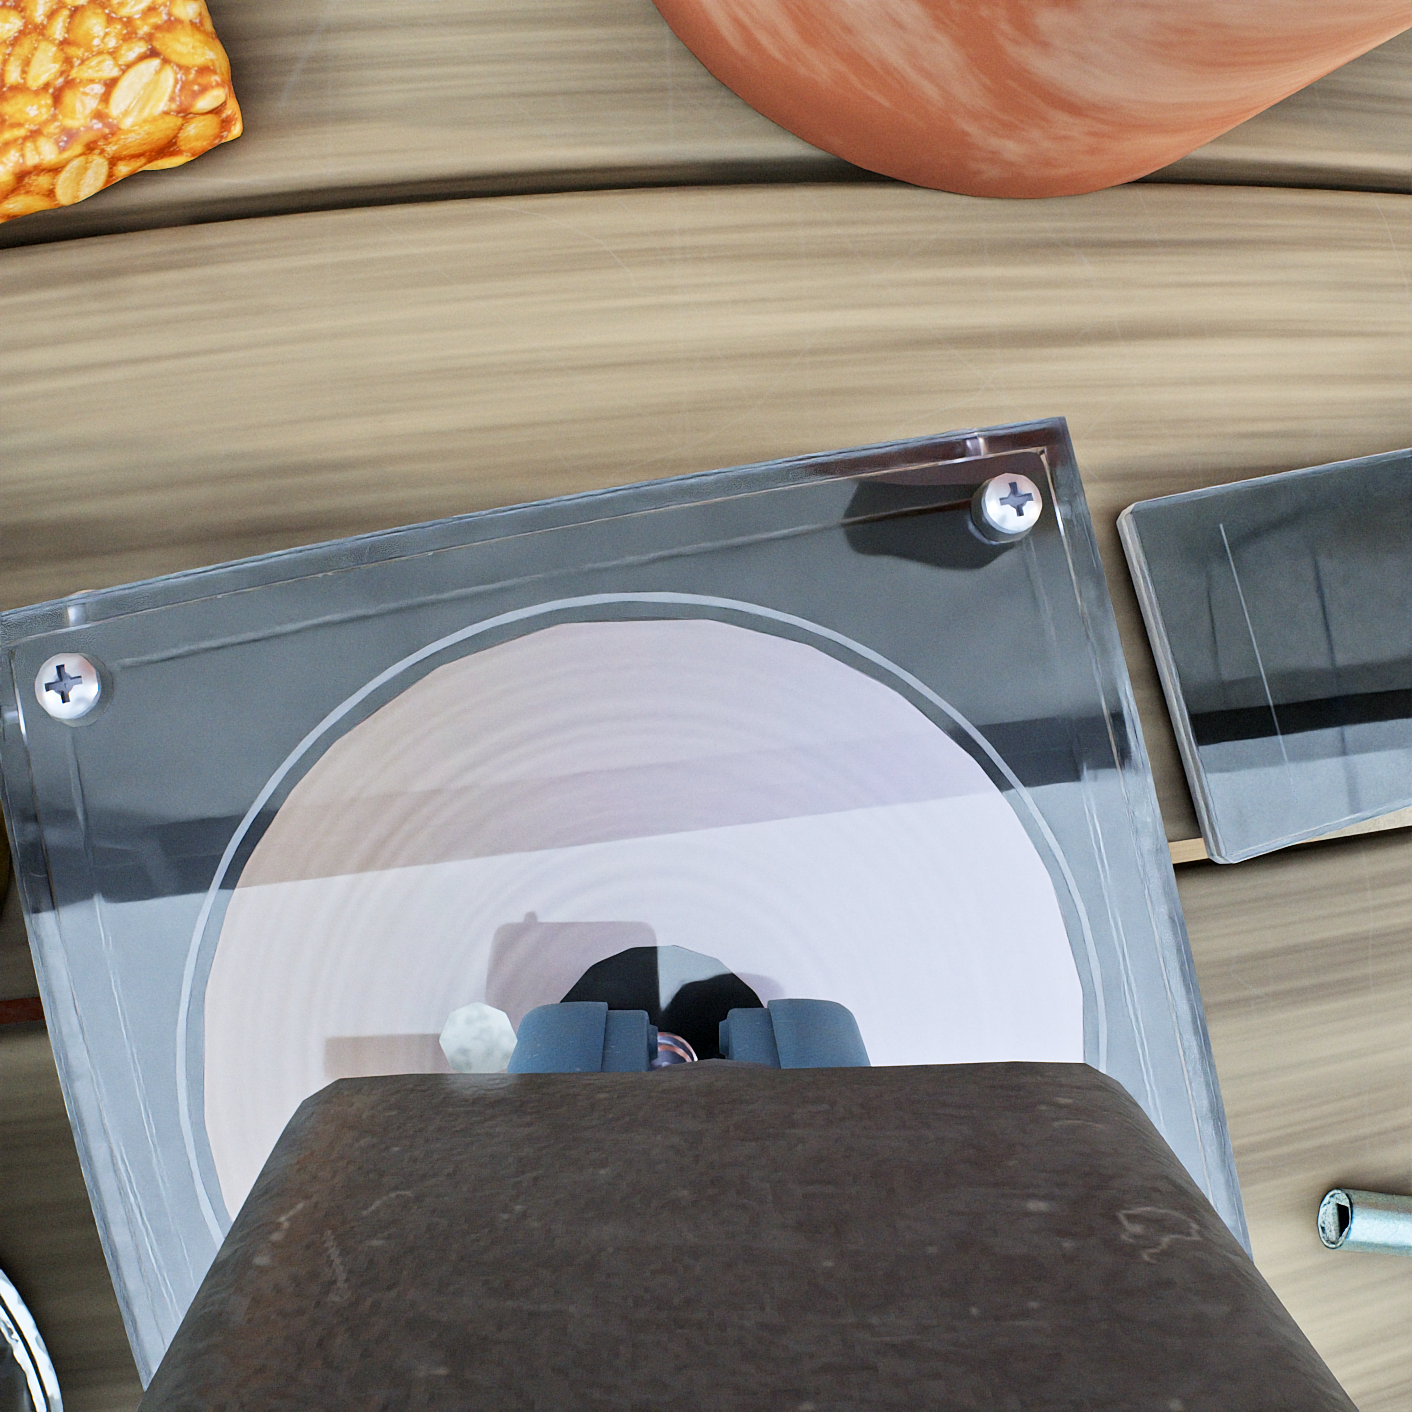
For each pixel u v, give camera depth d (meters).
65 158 0.161
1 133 0.158
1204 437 0.209
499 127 0.189
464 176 0.190
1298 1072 0.205
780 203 0.197
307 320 0.180
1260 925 0.205
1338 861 0.209
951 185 0.197
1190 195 0.212
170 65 0.163
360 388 0.181
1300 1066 0.205
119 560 0.173
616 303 0.190
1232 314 0.212
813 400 0.195
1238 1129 0.202
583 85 0.192
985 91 0.161
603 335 0.189
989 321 0.202
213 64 0.166
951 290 0.201
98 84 0.161
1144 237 0.209
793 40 0.166
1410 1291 0.207
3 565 0.169
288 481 0.178
